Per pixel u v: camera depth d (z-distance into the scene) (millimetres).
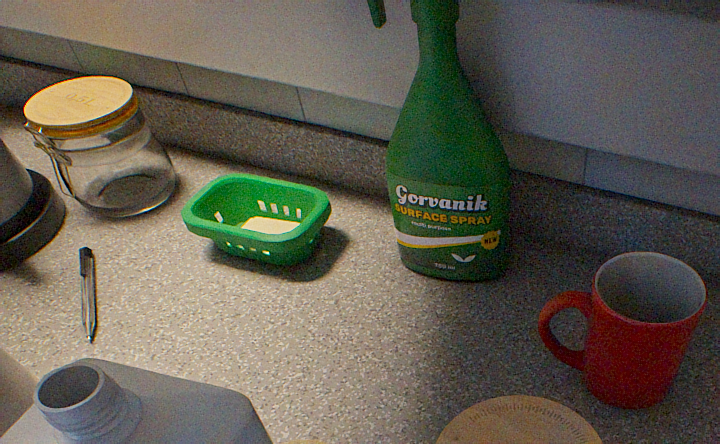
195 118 659
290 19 485
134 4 533
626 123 444
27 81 719
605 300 459
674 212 523
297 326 529
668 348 411
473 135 454
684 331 402
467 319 532
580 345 513
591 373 461
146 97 663
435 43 409
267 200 593
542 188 555
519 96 460
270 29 499
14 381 400
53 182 664
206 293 555
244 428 249
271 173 671
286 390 486
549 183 550
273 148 648
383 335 521
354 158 615
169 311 541
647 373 431
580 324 528
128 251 592
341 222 617
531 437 332
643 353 413
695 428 461
